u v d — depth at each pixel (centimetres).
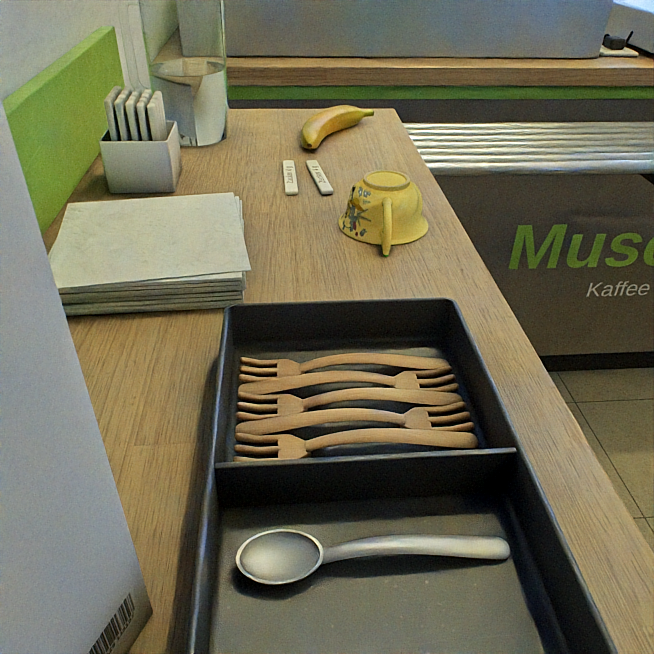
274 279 53.2
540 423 39.1
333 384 41.2
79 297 47.0
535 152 115.6
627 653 27.2
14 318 16.3
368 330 44.9
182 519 32.5
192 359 43.7
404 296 51.3
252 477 31.3
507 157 111.8
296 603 28.3
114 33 87.2
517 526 32.0
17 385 16.9
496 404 35.0
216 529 30.8
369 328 44.8
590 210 148.7
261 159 77.5
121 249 50.7
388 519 32.3
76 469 20.3
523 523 31.5
